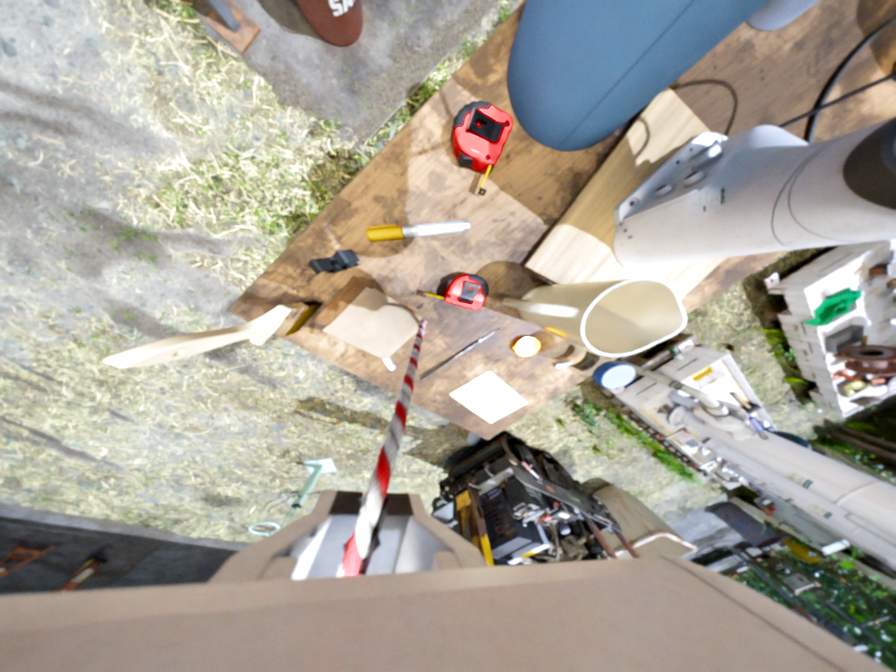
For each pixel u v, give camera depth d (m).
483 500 1.196
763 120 0.269
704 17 0.129
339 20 0.648
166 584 1.954
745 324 1.492
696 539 3.182
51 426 1.175
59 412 1.147
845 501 0.831
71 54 0.665
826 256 1.224
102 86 0.699
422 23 0.724
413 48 0.746
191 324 1.042
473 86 0.223
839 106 0.273
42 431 1.181
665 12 0.128
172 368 1.122
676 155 0.256
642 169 0.265
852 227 0.147
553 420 1.668
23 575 1.659
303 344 0.319
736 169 0.197
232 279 0.982
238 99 0.749
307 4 0.612
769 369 1.731
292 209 0.895
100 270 0.907
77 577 1.588
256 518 1.724
